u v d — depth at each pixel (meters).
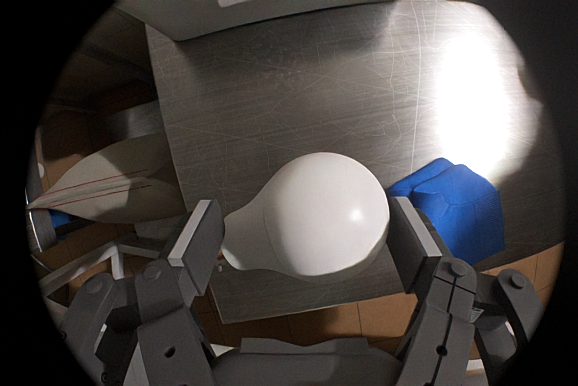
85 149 0.824
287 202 0.086
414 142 0.227
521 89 0.215
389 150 0.229
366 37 0.208
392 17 0.204
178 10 0.153
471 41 0.207
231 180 0.234
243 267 0.120
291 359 0.051
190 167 0.231
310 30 0.207
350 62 0.213
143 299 0.062
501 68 0.211
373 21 0.205
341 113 0.222
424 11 0.202
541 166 0.232
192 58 0.211
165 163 0.441
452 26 0.204
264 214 0.094
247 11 0.179
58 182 0.419
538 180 0.235
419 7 0.201
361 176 0.090
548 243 0.251
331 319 0.970
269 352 0.053
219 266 0.138
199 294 0.089
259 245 0.100
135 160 0.429
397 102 0.220
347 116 0.222
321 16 0.204
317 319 0.970
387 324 0.979
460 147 0.228
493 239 0.241
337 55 0.211
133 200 0.429
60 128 0.804
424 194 0.210
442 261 0.071
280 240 0.088
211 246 0.099
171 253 0.078
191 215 0.095
